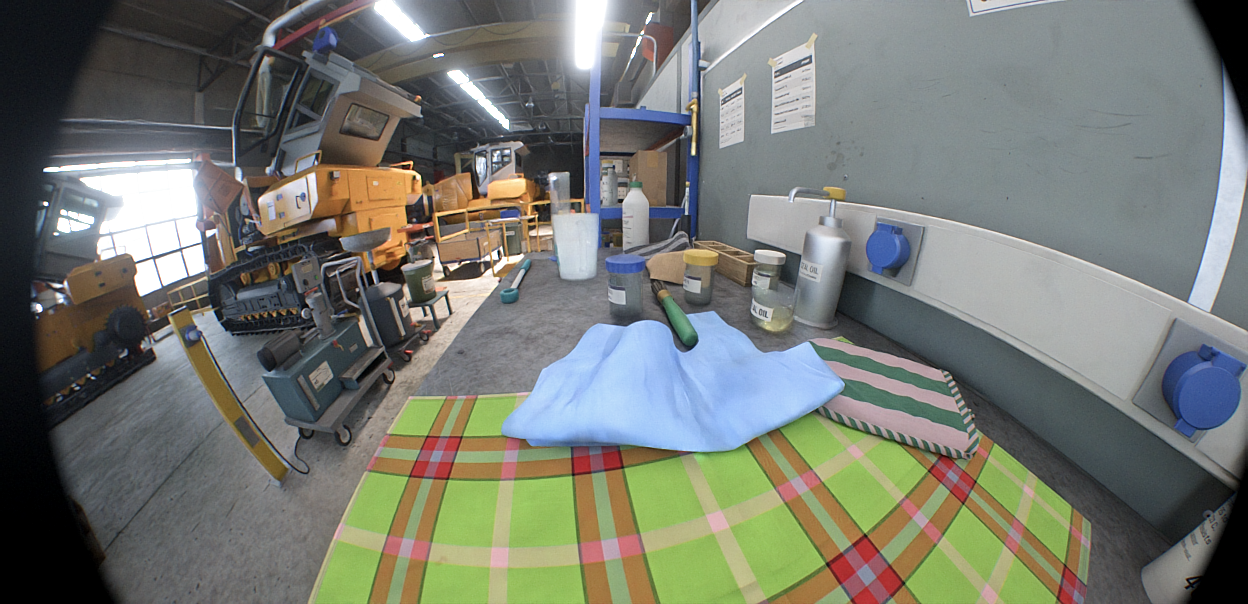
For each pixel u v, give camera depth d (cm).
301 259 153.5
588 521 13.1
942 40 12.9
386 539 7.9
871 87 27.5
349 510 8.2
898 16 16.7
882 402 18.6
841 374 23.5
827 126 39.3
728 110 70.7
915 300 28.8
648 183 108.2
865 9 20.9
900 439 15.7
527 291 52.5
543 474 16.1
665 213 104.9
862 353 26.9
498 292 51.7
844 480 14.4
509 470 15.9
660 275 57.7
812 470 15.8
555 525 12.5
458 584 7.4
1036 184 9.1
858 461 15.6
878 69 24.8
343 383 90.1
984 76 10.3
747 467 17.0
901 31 17.7
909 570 6.5
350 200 182.9
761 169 62.0
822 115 39.6
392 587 5.4
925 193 24.7
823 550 9.9
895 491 12.1
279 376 50.3
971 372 19.5
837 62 31.6
